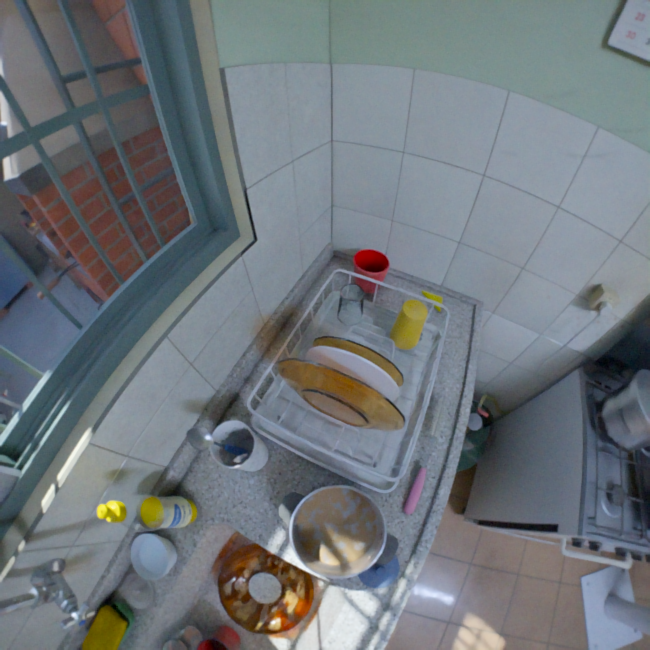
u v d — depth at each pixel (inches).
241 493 17.25
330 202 28.12
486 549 35.11
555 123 11.75
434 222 24.40
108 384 11.51
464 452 35.71
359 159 22.85
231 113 11.13
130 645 8.23
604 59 6.95
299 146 18.25
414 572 13.07
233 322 19.65
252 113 12.39
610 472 16.44
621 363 21.41
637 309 16.39
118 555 11.29
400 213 25.56
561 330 24.51
